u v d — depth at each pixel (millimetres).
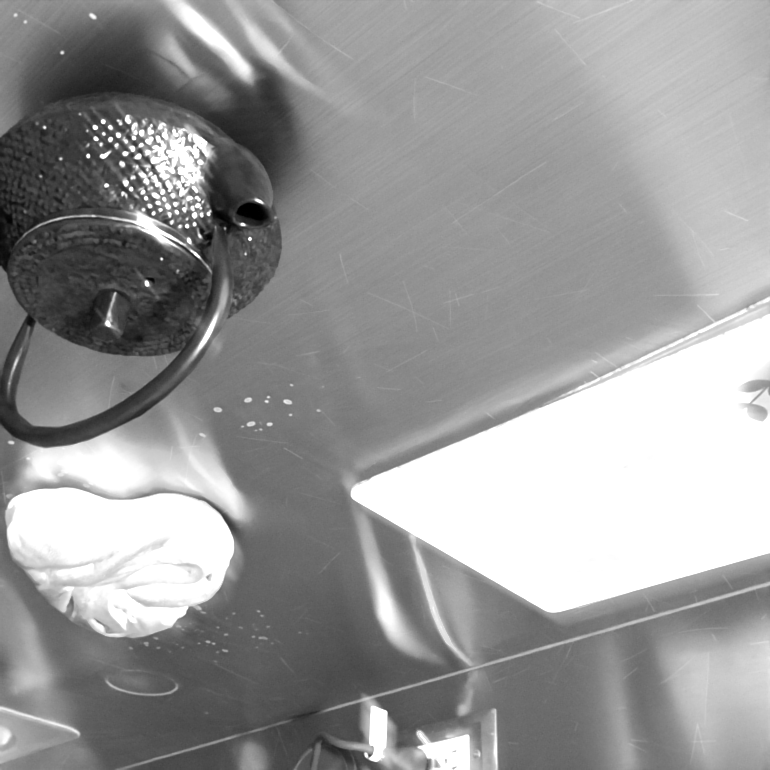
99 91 400
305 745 970
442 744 849
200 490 647
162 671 907
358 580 744
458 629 809
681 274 472
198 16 371
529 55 380
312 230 457
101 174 368
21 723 1035
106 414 360
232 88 397
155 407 574
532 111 400
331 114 405
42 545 634
